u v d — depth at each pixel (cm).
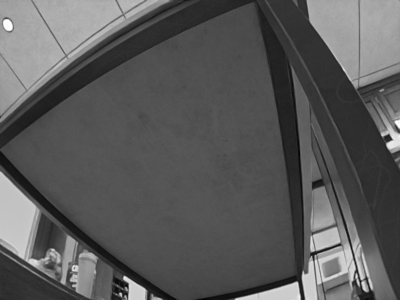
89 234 85.9
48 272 86.6
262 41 42.4
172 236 86.7
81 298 88.2
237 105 51.5
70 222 79.5
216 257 100.2
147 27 37.1
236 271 112.7
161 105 50.8
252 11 38.8
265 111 52.7
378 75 180.5
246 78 47.4
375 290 10.6
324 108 16.0
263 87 48.8
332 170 161.1
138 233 84.9
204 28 40.8
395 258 9.1
